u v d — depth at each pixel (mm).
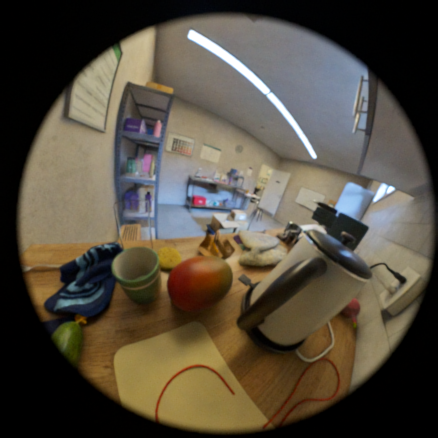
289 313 123
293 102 1098
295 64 513
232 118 2256
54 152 134
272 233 674
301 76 626
